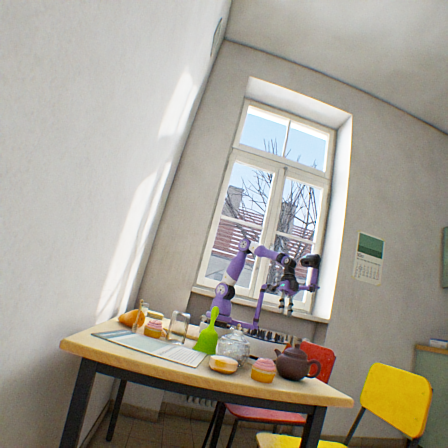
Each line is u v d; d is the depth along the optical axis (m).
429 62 2.123
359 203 2.394
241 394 0.584
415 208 2.503
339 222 2.397
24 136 0.330
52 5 0.286
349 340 2.095
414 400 0.759
